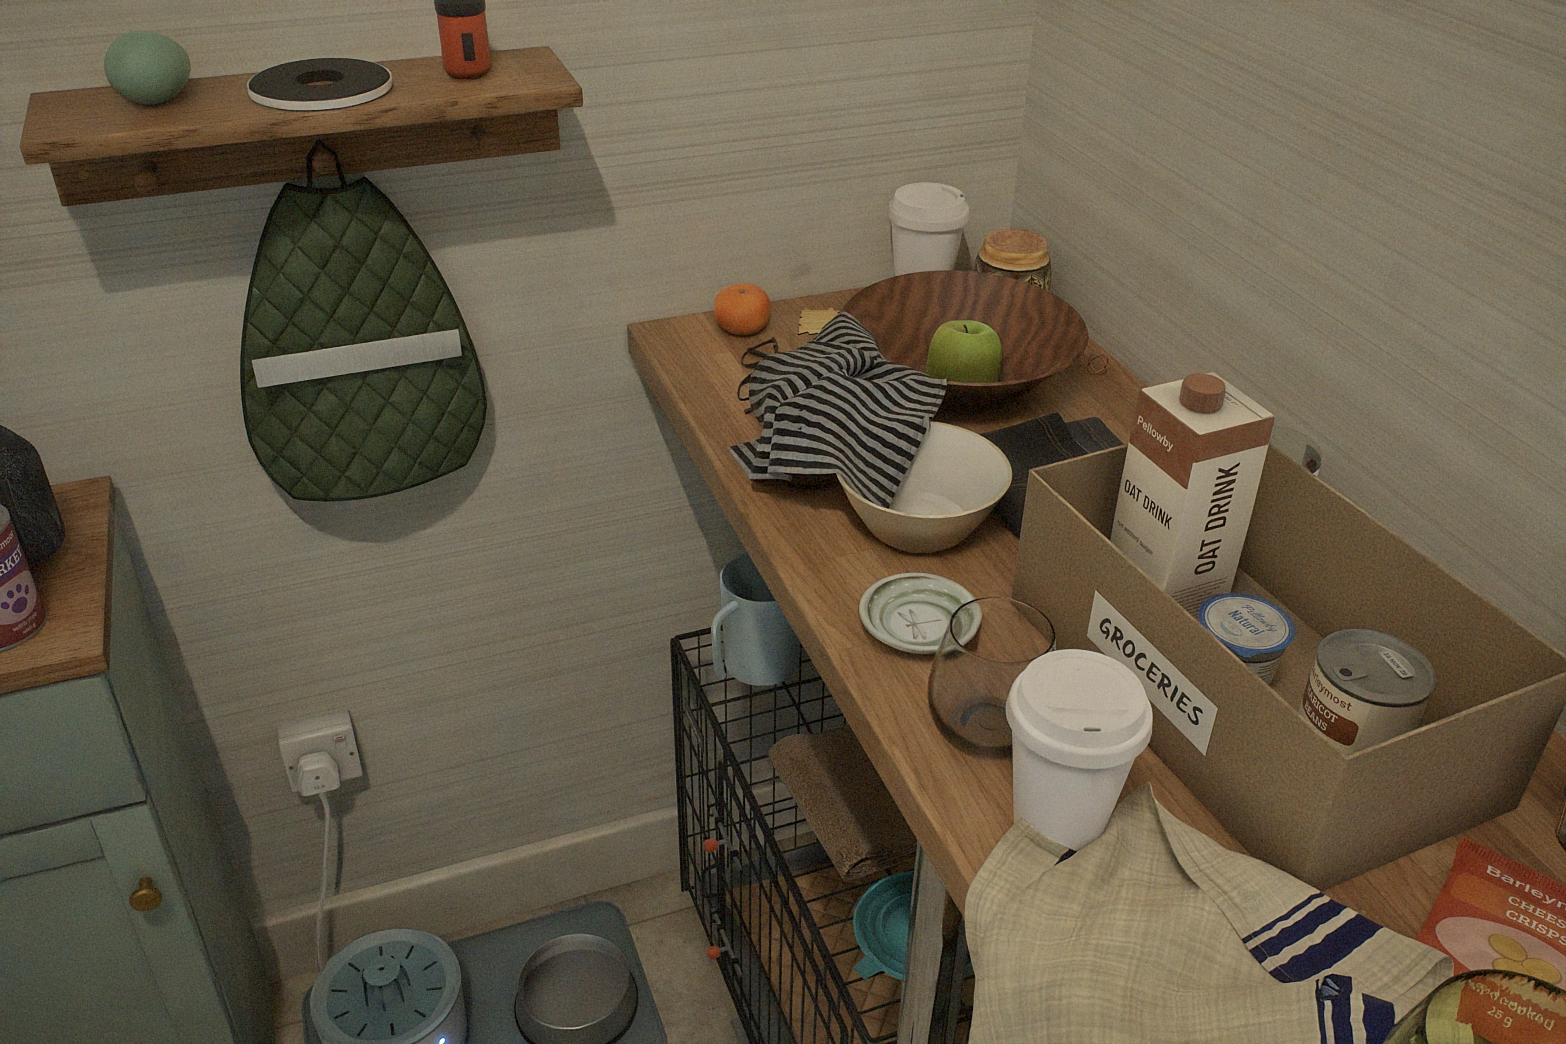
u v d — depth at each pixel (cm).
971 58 150.1
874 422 122.4
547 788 188.0
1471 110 98.1
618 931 194.9
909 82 149.0
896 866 200.2
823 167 150.9
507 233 141.9
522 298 146.6
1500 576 103.9
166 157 124.6
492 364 149.6
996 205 161.8
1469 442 104.2
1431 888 89.0
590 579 170.7
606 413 158.3
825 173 151.4
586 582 170.8
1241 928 84.2
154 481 143.0
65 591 123.1
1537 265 95.4
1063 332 140.1
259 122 114.5
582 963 189.0
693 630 181.6
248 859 175.8
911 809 96.2
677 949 192.9
